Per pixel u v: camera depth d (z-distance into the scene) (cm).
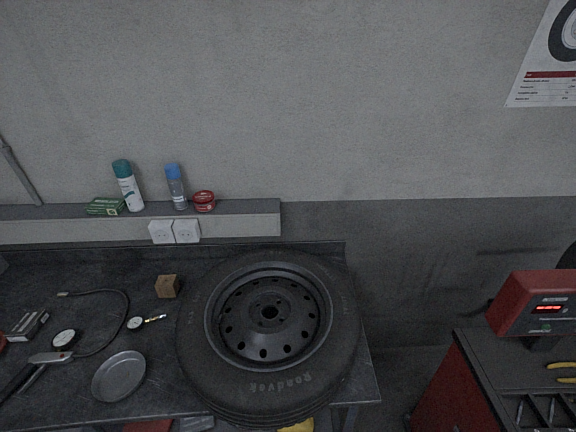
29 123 101.0
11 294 123.2
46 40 87.7
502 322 96.7
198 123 104.5
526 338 110.4
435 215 135.8
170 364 101.2
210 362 84.7
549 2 90.0
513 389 99.2
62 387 95.5
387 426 165.4
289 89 99.8
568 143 118.3
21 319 109.2
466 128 111.8
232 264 114.6
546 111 109.9
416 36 92.8
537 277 90.0
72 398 93.0
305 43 92.0
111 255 136.0
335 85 99.9
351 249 145.0
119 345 106.2
